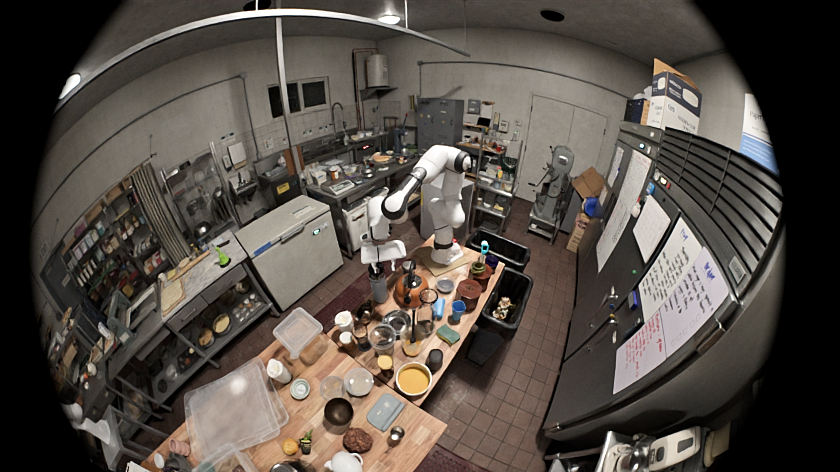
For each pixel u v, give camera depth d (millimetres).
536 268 2586
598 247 1730
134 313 871
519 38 2288
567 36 1749
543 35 2001
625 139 1329
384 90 4490
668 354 340
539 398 1380
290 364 866
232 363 1585
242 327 1676
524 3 1255
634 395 460
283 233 1803
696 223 351
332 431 650
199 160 2032
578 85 2213
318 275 2371
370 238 931
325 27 2355
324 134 4073
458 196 1130
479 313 1119
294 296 2163
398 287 1153
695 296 285
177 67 1120
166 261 1898
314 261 2251
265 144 3128
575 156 2966
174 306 1026
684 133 375
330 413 679
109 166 797
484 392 1504
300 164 2306
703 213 300
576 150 2896
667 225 558
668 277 498
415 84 4021
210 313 1733
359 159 4410
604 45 1390
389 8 1928
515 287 1514
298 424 652
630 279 882
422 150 4467
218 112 2141
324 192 2289
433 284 1287
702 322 211
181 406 1029
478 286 1111
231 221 3028
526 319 2020
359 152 4325
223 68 1787
